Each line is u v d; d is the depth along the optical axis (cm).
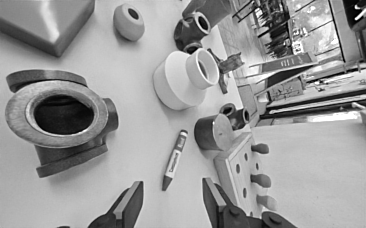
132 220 7.5
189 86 16.6
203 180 10.0
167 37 23.6
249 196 28.3
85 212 11.2
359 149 66.2
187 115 23.3
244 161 30.0
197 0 24.7
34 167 9.7
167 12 25.0
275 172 69.0
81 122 11.9
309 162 68.4
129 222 7.1
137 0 20.2
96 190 12.0
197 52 15.1
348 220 38.7
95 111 8.6
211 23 33.2
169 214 16.9
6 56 9.8
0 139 8.9
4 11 8.8
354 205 42.1
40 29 9.9
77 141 7.4
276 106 274.4
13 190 8.8
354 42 624.7
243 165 29.2
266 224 5.4
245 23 314.3
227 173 24.3
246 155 32.1
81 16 12.4
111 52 15.6
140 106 17.0
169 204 17.2
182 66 16.2
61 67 12.0
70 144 7.1
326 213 42.4
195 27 21.7
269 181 27.7
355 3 544.5
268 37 676.8
